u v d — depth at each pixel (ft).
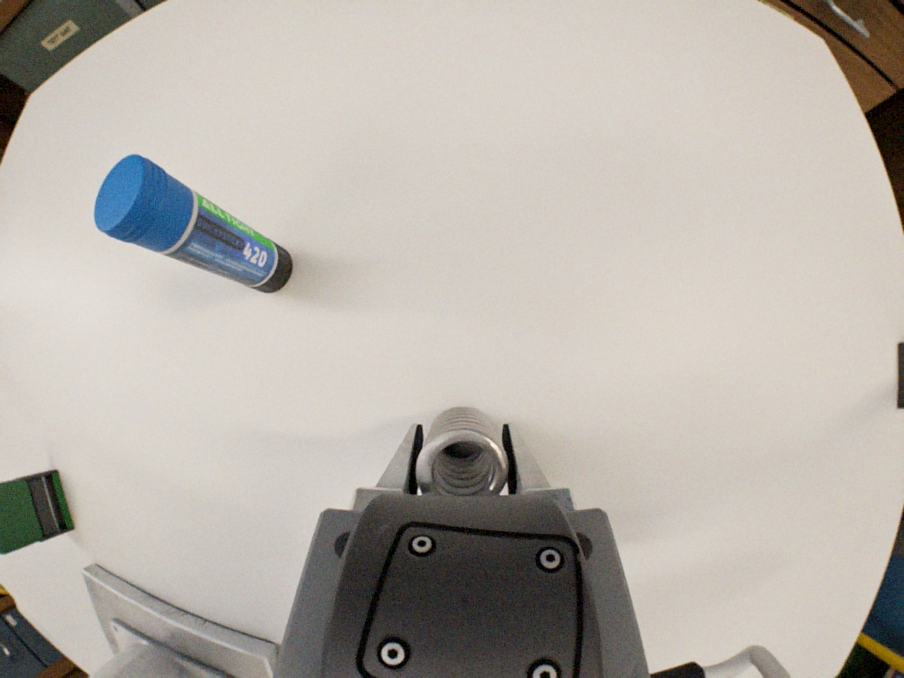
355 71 0.534
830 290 0.464
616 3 0.530
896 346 0.439
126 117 0.568
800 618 0.405
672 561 0.449
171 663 0.386
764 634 0.413
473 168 0.509
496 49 0.526
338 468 0.485
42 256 0.556
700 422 0.465
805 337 0.462
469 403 0.484
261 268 0.428
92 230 0.545
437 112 0.519
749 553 0.438
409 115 0.521
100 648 0.470
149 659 0.365
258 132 0.534
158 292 0.521
